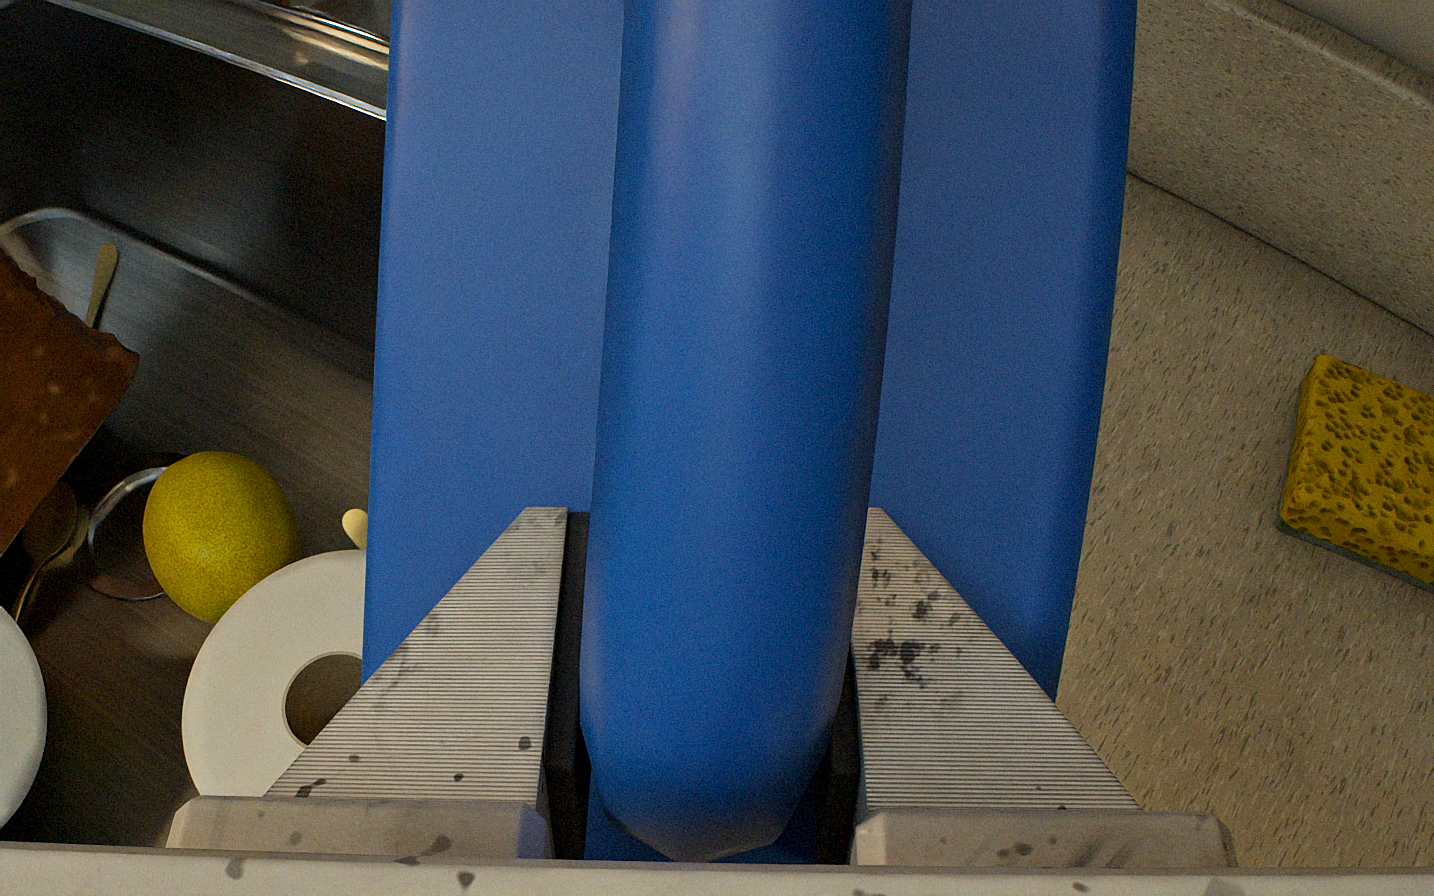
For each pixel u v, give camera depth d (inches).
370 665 5.24
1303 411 16.91
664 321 2.99
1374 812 15.34
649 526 3.14
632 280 3.05
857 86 2.73
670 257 2.94
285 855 2.64
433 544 4.99
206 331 31.33
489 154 4.51
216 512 25.94
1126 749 16.35
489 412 4.80
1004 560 4.56
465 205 4.58
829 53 2.70
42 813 27.47
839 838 3.88
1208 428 17.71
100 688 28.28
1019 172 4.14
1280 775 15.79
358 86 23.00
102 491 30.09
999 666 3.72
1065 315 4.25
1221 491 17.33
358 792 3.74
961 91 4.09
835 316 2.90
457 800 3.68
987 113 4.10
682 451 3.04
